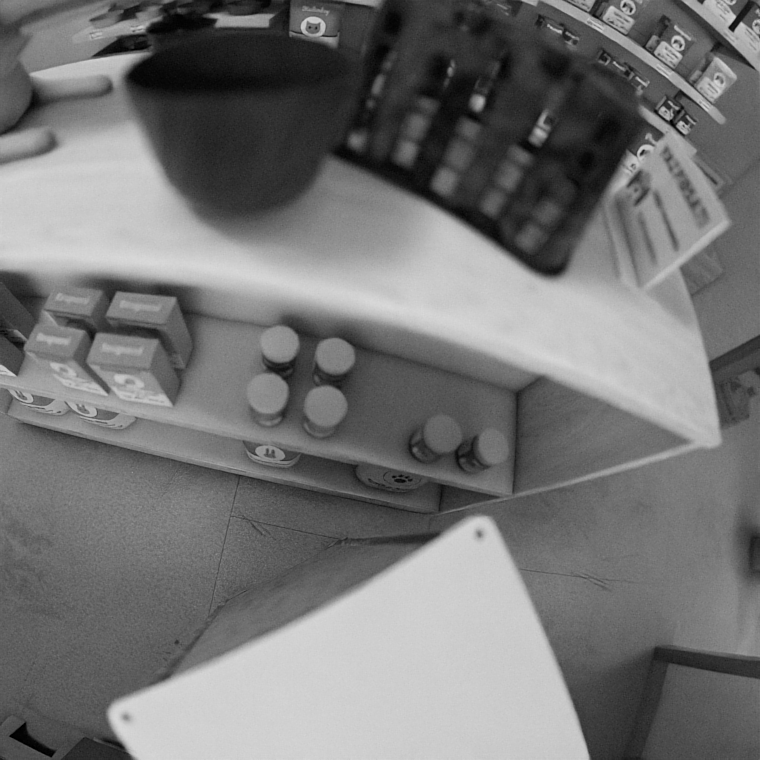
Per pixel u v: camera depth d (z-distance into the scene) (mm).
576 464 559
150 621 1116
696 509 1369
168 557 1166
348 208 291
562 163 197
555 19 599
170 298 596
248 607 710
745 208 765
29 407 1027
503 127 203
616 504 1327
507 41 137
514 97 175
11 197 279
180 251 269
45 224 271
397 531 1238
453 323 273
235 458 1129
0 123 273
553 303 289
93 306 584
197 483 1224
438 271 283
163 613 1126
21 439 1203
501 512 1279
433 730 318
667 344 301
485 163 241
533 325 280
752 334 886
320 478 1135
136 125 311
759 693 560
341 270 274
